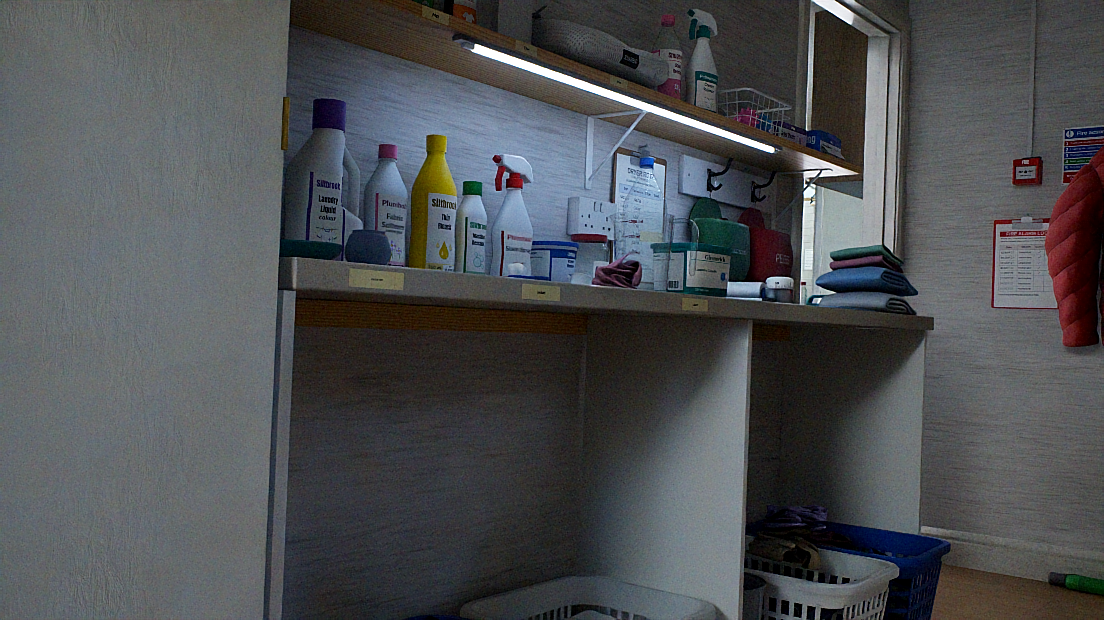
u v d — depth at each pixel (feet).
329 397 5.931
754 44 9.837
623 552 7.435
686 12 8.874
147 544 3.475
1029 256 11.956
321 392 5.885
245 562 3.777
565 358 7.641
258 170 3.791
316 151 5.425
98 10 3.310
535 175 7.334
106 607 3.366
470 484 6.865
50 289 3.207
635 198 8.261
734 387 6.931
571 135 7.651
